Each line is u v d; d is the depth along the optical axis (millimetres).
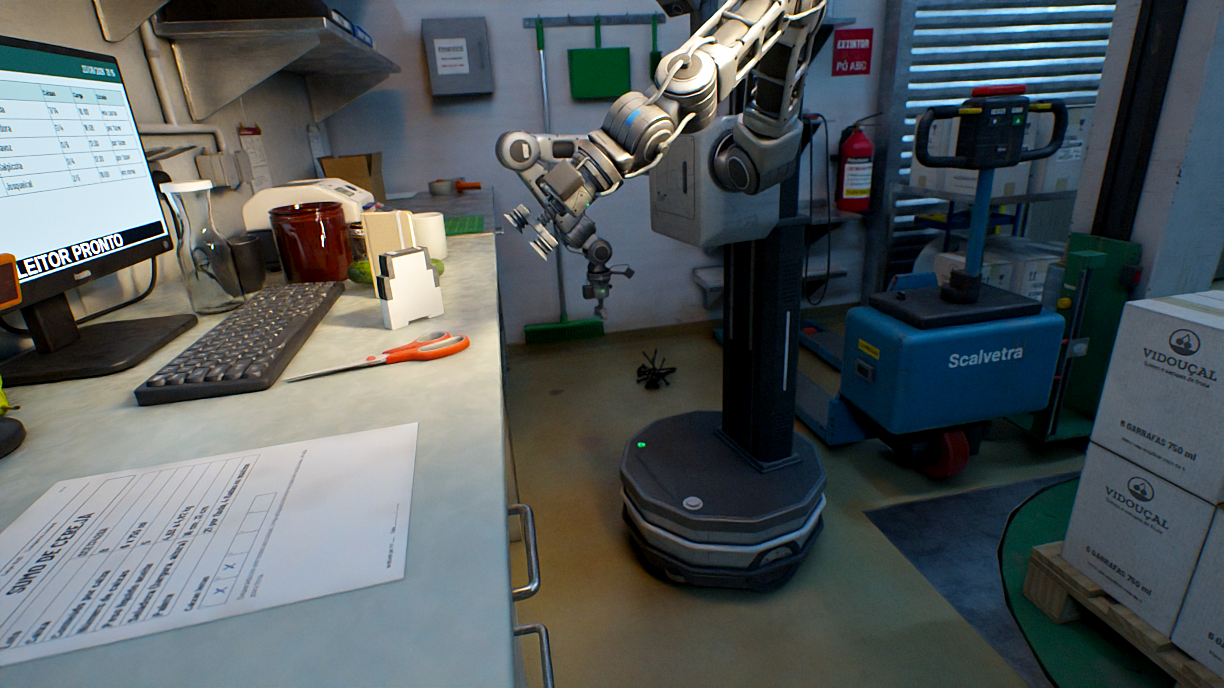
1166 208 1707
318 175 2316
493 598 342
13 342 821
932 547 1592
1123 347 1145
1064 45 2998
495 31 2535
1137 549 1162
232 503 443
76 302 950
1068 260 1728
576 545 1686
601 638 1375
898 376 1620
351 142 2566
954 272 1682
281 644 318
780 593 1473
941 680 1224
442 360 699
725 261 1541
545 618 1441
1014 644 1294
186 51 1348
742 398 1578
